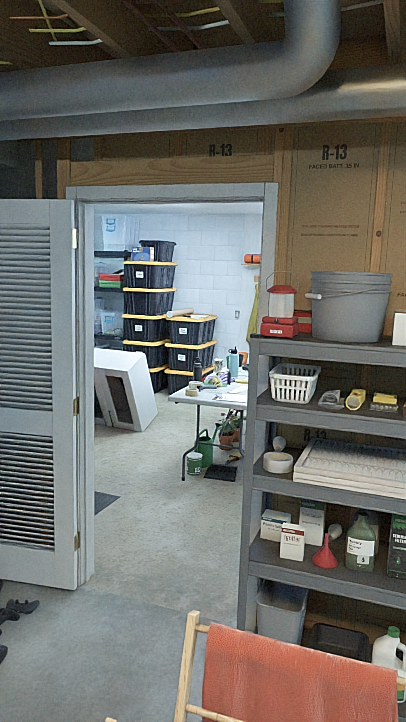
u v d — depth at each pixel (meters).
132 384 5.547
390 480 1.957
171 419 6.337
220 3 1.409
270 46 1.533
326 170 2.264
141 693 2.275
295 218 2.337
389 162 2.182
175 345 7.258
